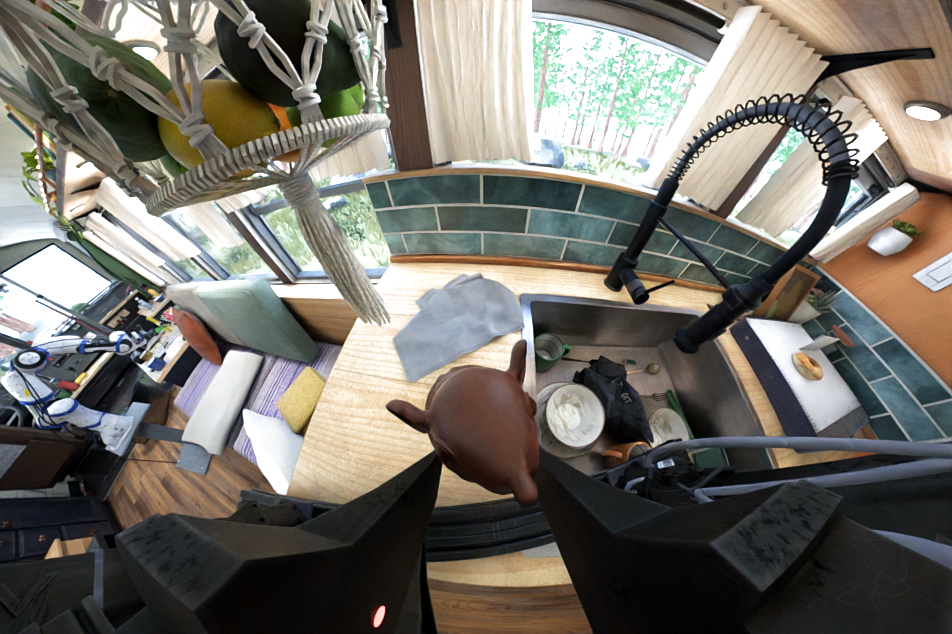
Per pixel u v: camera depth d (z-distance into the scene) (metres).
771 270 0.108
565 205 0.368
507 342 0.357
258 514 0.092
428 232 0.449
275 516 0.109
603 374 0.496
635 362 0.517
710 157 0.202
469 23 0.127
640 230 0.328
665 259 0.431
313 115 0.061
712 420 0.315
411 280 0.464
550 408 0.421
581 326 0.488
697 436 0.345
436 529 0.157
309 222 0.153
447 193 0.367
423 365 0.323
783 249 0.290
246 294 0.444
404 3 0.111
